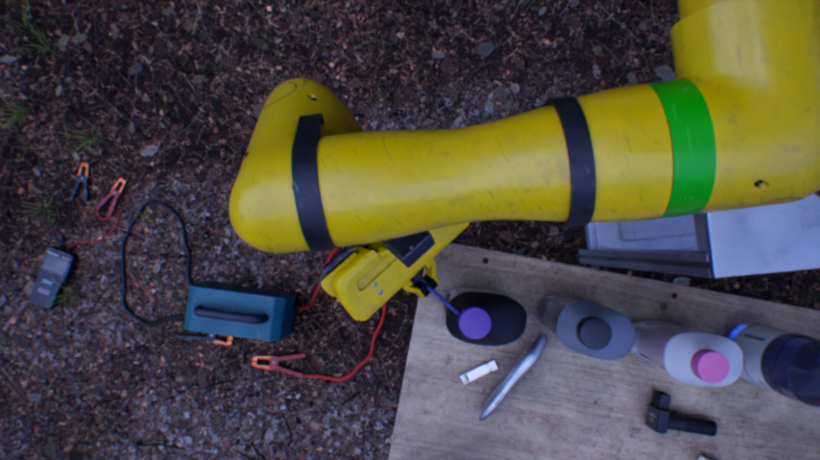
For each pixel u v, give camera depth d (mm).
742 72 501
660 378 928
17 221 1756
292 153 525
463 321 707
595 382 928
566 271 934
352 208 516
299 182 513
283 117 586
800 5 492
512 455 924
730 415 926
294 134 557
